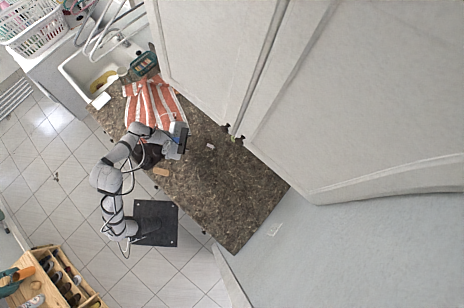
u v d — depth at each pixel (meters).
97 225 1.927
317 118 0.373
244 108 0.544
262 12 0.281
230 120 0.644
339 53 0.247
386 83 0.223
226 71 0.481
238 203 1.149
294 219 0.776
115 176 0.684
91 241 1.869
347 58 0.243
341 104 0.306
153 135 1.000
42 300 1.270
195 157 1.235
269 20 0.284
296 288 0.421
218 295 1.724
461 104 0.183
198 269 1.810
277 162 0.635
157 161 1.224
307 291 0.382
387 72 0.213
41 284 1.316
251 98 0.487
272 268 0.606
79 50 1.591
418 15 0.157
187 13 0.413
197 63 0.546
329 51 0.257
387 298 0.243
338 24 0.219
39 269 1.365
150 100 1.272
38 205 1.966
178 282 1.764
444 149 0.222
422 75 0.188
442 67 0.174
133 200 2.022
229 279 0.797
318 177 0.516
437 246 0.239
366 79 0.241
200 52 0.497
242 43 0.364
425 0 0.149
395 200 0.350
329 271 0.374
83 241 1.865
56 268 1.578
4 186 2.021
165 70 0.715
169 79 0.752
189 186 1.179
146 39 1.423
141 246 1.874
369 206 0.413
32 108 2.369
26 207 1.952
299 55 0.293
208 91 0.623
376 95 0.245
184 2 0.391
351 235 0.399
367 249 0.329
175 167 1.214
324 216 0.579
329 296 0.322
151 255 1.847
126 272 1.782
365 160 0.343
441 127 0.208
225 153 1.245
